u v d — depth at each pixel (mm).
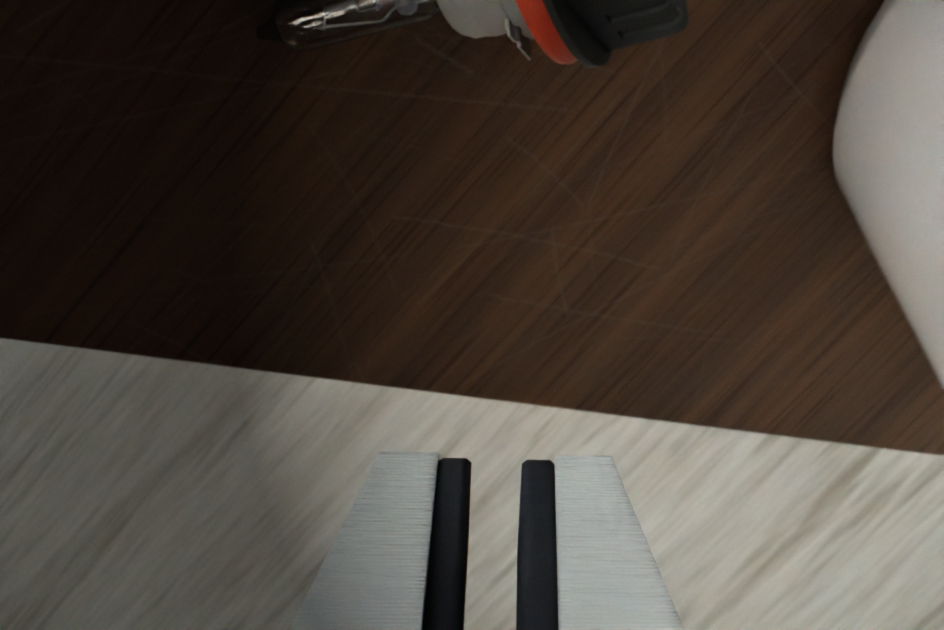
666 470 607
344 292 313
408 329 332
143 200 269
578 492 109
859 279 422
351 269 309
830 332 434
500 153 309
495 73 293
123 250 274
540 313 354
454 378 353
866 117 341
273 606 684
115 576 728
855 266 416
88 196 262
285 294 304
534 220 330
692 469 602
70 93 246
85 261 271
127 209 268
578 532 104
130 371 741
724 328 402
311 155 282
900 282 346
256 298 301
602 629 95
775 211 377
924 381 489
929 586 555
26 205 256
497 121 303
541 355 366
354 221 300
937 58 325
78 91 246
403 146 293
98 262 273
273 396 700
